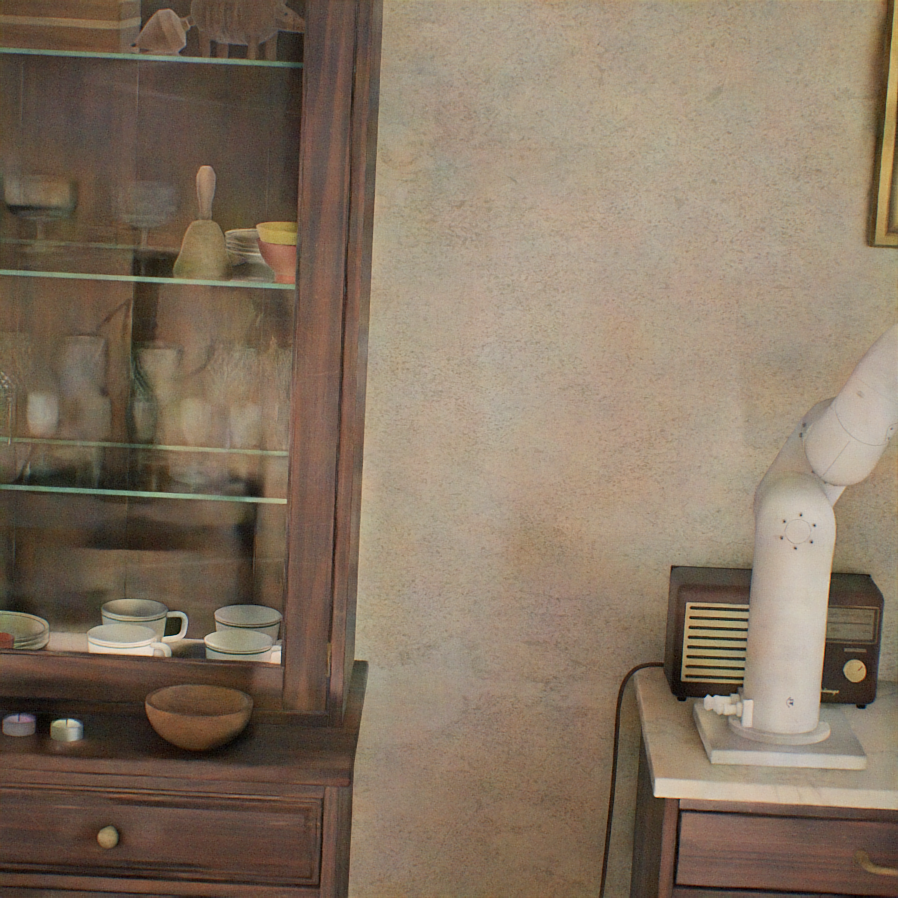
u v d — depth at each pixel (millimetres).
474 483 3620
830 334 3569
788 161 3523
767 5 3482
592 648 3664
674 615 3476
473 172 3534
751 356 3577
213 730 3201
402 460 3616
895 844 3215
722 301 3563
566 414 3598
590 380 3588
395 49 3503
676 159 3525
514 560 3641
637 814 3642
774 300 3561
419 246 3556
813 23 3485
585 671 3671
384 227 3551
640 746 3652
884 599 3642
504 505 3626
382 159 3533
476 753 3698
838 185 3528
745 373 3582
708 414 3594
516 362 3585
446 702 3684
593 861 3727
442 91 3513
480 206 3543
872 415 3210
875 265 3549
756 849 3220
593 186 3535
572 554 3638
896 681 3638
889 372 3202
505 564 3642
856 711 3493
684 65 3500
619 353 3580
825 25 3486
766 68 3498
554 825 3718
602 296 3564
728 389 3587
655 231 3545
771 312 3564
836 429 3225
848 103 3506
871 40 3488
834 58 3494
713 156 3523
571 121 3518
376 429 3608
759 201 3534
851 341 3570
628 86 3507
